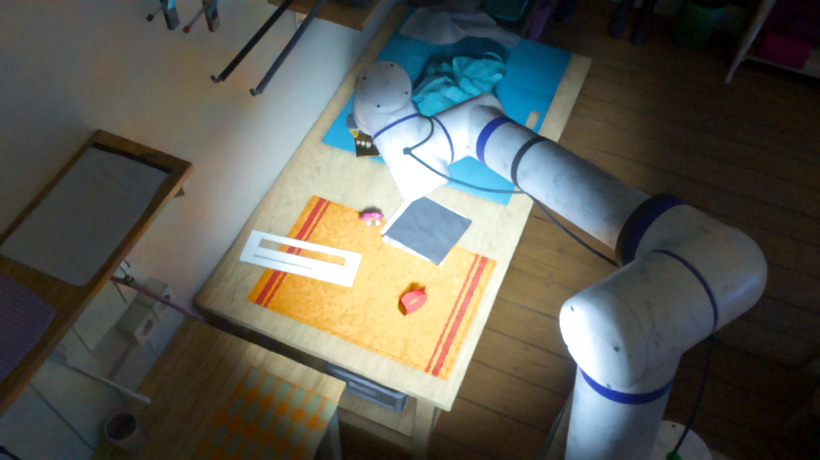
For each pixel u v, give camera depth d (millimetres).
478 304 1810
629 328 876
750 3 3368
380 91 1297
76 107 1176
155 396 1659
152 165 1185
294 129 2049
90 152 1207
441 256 1886
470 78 2148
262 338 2402
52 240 1107
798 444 2402
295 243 1895
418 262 1879
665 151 3144
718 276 922
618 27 3549
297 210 1974
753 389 2511
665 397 1000
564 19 3593
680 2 3593
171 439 1602
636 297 897
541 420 2432
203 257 1790
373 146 1745
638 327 879
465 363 1721
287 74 1881
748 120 3261
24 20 1015
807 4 3131
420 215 1966
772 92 3369
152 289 1565
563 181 1163
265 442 1601
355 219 1955
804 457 2377
